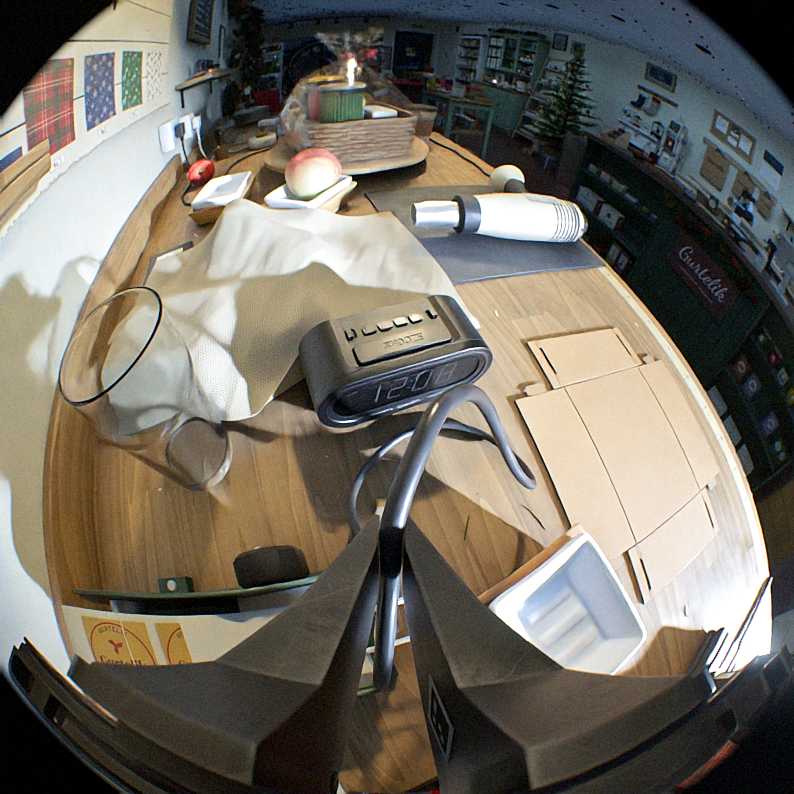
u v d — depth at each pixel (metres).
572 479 0.267
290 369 0.273
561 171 2.876
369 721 0.156
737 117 0.755
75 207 0.209
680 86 1.216
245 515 0.236
